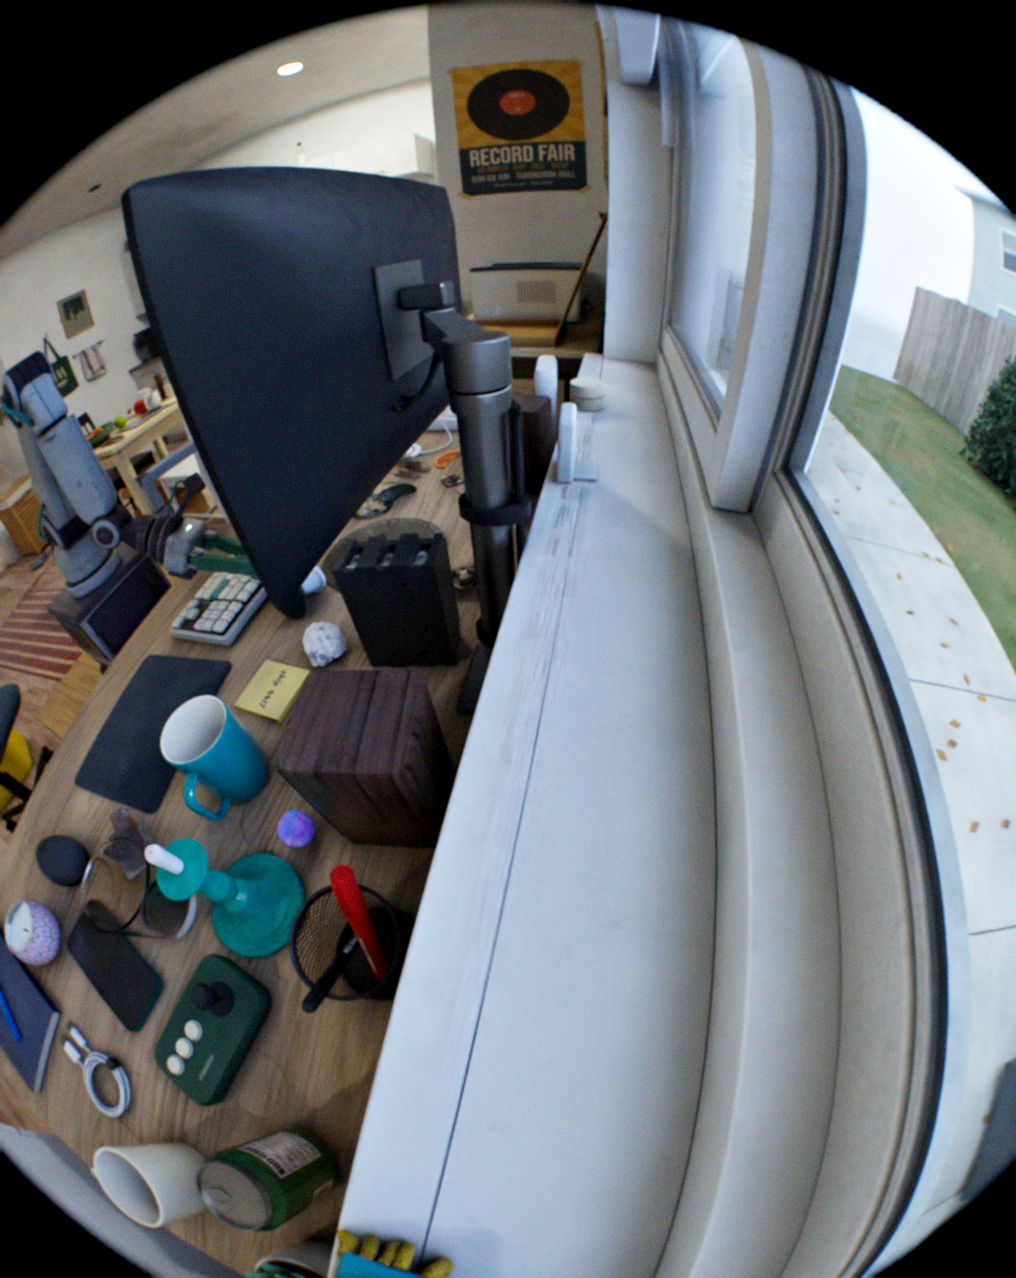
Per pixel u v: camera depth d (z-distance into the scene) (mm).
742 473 290
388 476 852
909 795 126
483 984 178
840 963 135
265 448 253
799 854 165
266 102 950
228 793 410
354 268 261
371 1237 97
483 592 394
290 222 182
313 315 242
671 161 403
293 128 1478
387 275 301
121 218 1668
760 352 219
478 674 516
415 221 317
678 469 447
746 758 194
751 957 143
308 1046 294
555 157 933
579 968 180
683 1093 141
